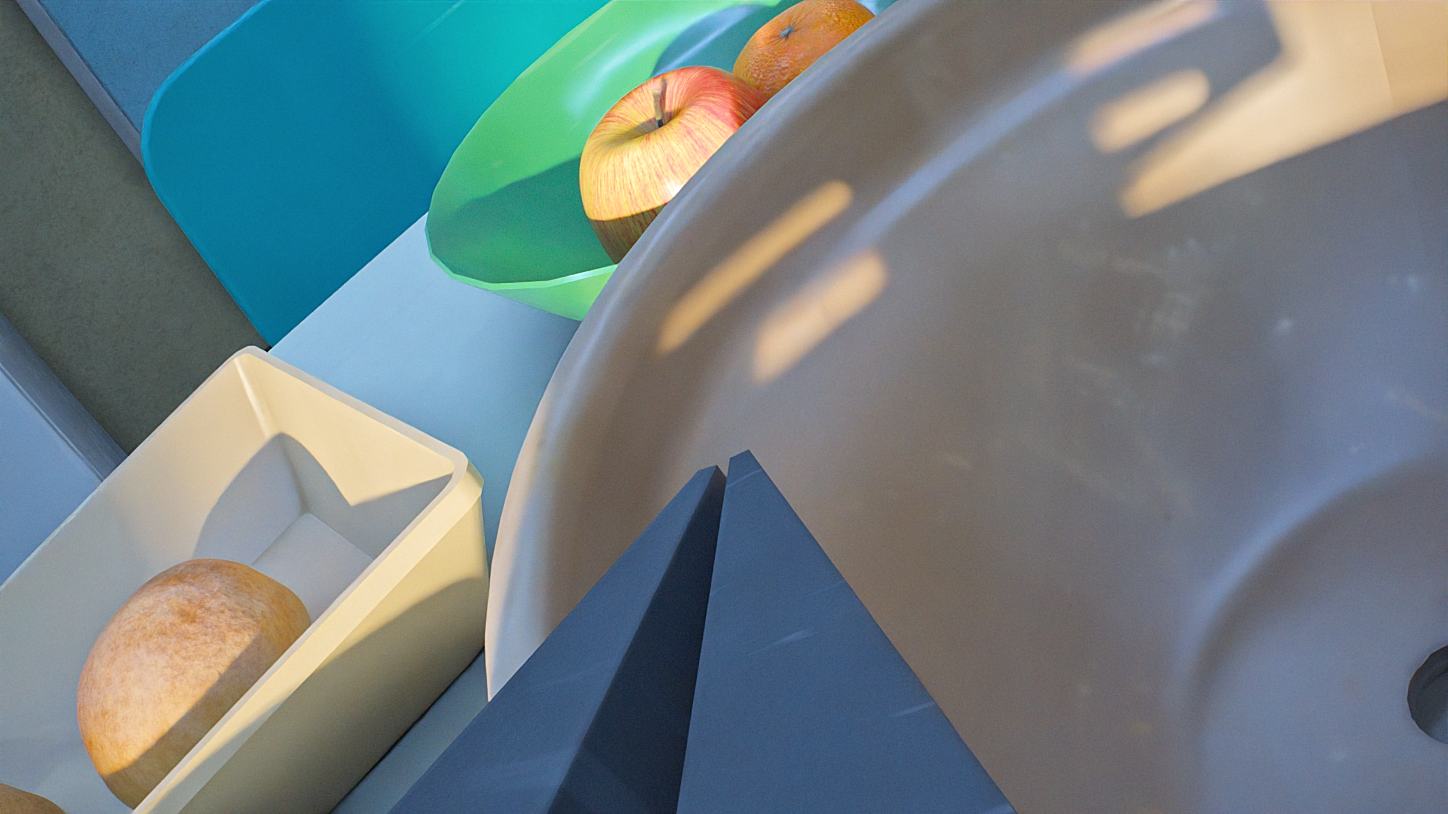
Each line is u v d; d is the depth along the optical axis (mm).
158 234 2392
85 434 2083
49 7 1776
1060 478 305
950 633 280
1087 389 311
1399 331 298
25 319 2303
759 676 74
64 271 2320
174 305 2439
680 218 283
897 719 64
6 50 2173
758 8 590
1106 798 264
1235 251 310
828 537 279
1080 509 303
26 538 1794
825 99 299
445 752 83
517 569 221
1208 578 300
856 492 287
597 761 78
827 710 68
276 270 851
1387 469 297
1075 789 264
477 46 889
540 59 588
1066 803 261
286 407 526
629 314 268
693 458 273
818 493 283
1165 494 306
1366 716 260
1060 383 310
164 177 813
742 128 297
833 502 284
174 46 1881
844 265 303
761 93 486
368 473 471
